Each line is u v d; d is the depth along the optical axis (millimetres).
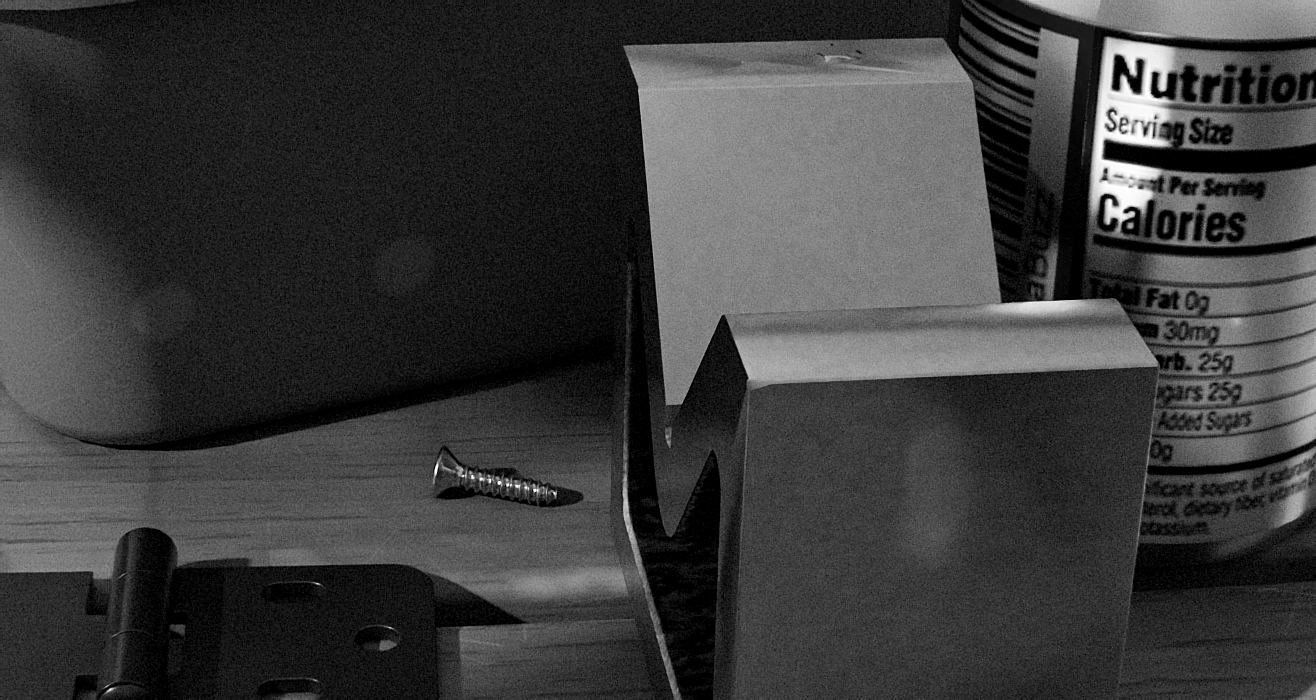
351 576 396
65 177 397
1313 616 397
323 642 380
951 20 401
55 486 421
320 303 428
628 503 399
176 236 408
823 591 306
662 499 359
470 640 386
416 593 393
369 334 435
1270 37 368
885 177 367
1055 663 315
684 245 360
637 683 378
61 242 404
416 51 411
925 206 366
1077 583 311
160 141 398
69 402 422
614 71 430
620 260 390
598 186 441
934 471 301
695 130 365
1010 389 298
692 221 361
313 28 400
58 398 423
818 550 304
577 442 438
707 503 338
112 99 391
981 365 298
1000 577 309
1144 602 400
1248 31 367
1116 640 315
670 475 351
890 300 361
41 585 391
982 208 367
